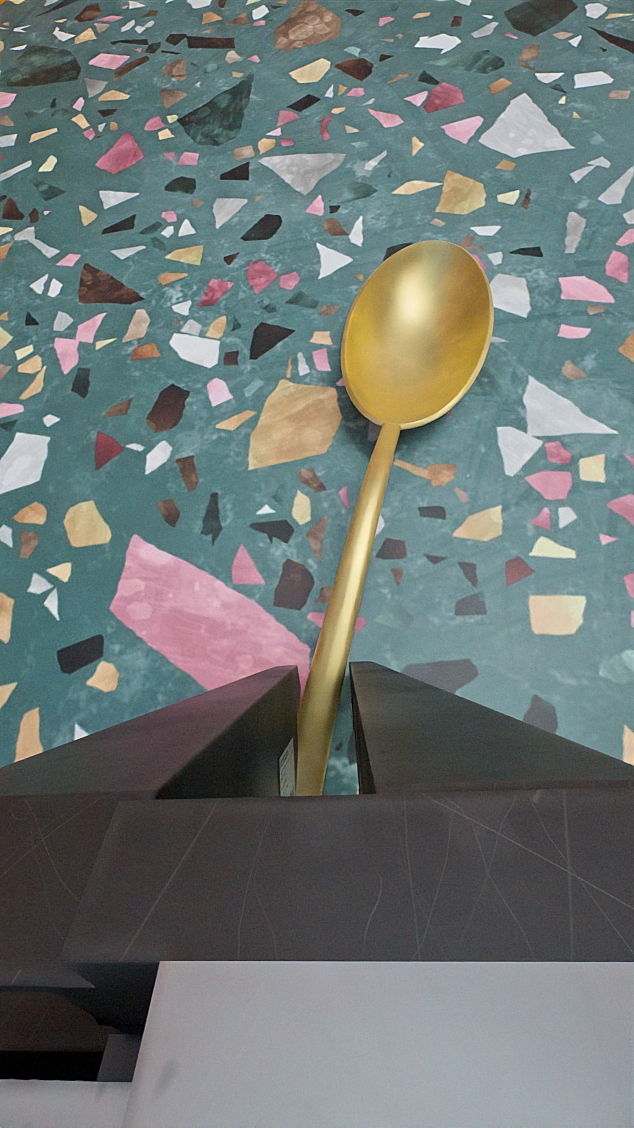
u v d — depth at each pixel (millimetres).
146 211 212
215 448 164
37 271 205
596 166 194
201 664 138
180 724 51
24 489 166
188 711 59
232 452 163
